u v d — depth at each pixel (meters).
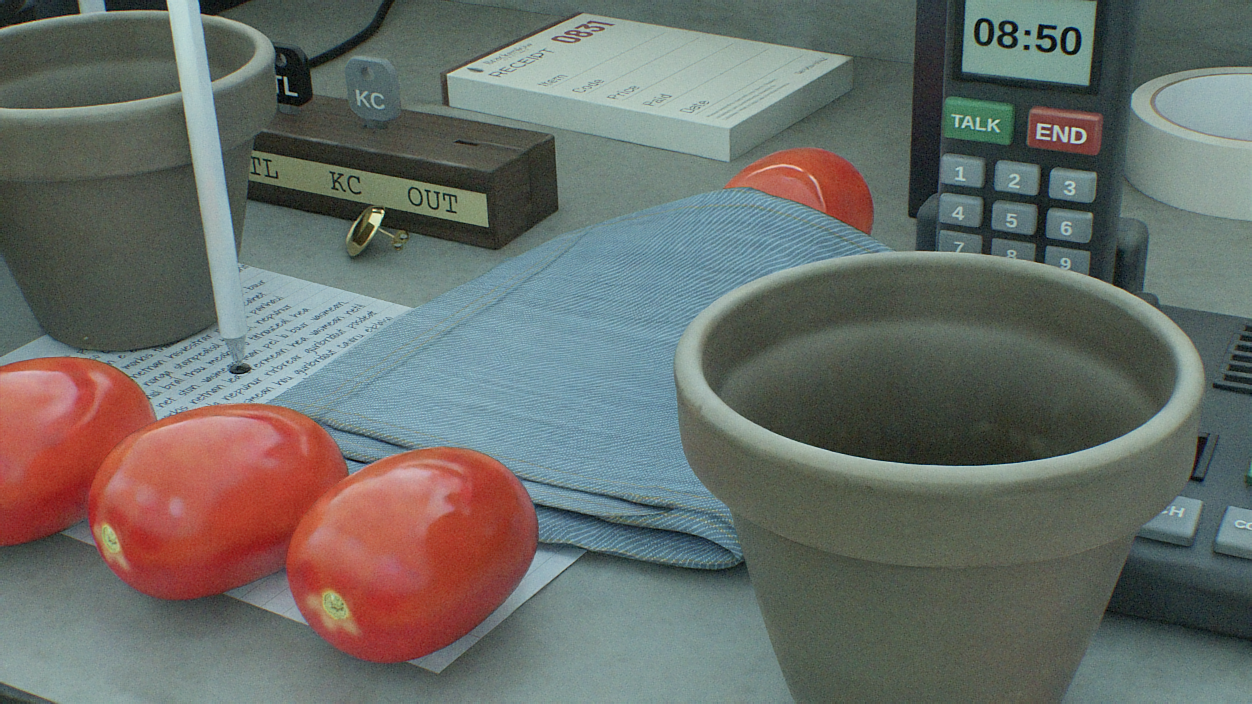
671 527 0.519
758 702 0.471
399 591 0.456
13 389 0.520
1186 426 0.397
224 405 0.511
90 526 0.502
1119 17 0.499
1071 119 0.511
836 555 0.404
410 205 0.730
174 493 0.483
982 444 0.479
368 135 0.741
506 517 0.482
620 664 0.487
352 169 0.737
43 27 0.672
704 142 0.794
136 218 0.616
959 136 0.527
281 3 1.019
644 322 0.631
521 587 0.518
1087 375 0.457
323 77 0.908
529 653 0.492
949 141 0.535
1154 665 0.479
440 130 0.743
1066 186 0.520
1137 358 0.441
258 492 0.495
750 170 0.652
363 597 0.457
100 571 0.533
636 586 0.518
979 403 0.477
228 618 0.511
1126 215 0.729
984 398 0.476
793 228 0.633
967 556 0.386
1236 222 0.720
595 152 0.808
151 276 0.632
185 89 0.585
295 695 0.480
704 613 0.505
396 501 0.462
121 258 0.623
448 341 0.630
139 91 0.684
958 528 0.383
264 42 0.642
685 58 0.866
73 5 0.915
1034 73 0.512
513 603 0.511
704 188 0.768
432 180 0.720
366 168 0.733
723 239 0.640
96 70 0.683
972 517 0.381
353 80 0.743
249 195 0.771
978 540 0.384
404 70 0.913
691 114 0.800
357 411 0.589
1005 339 0.472
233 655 0.496
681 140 0.800
